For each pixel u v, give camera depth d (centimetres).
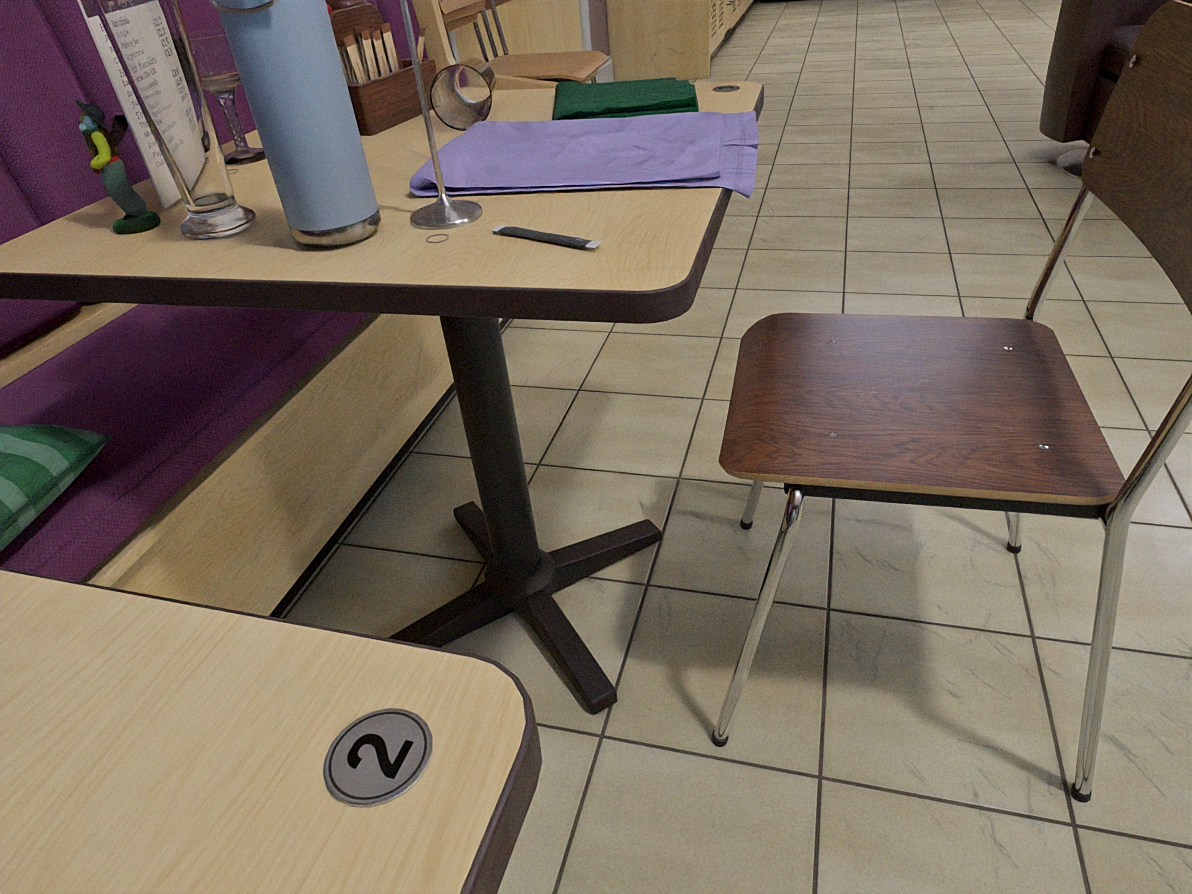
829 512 145.8
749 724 111.0
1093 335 189.7
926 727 108.3
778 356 105.3
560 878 95.8
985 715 109.0
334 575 143.1
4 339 120.1
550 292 58.4
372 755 27.2
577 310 58.8
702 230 65.4
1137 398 167.1
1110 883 90.2
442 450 172.9
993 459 83.7
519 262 63.1
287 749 27.9
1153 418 160.9
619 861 96.9
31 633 33.7
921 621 123.3
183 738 28.6
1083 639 118.0
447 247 67.2
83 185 132.0
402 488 162.8
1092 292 207.6
